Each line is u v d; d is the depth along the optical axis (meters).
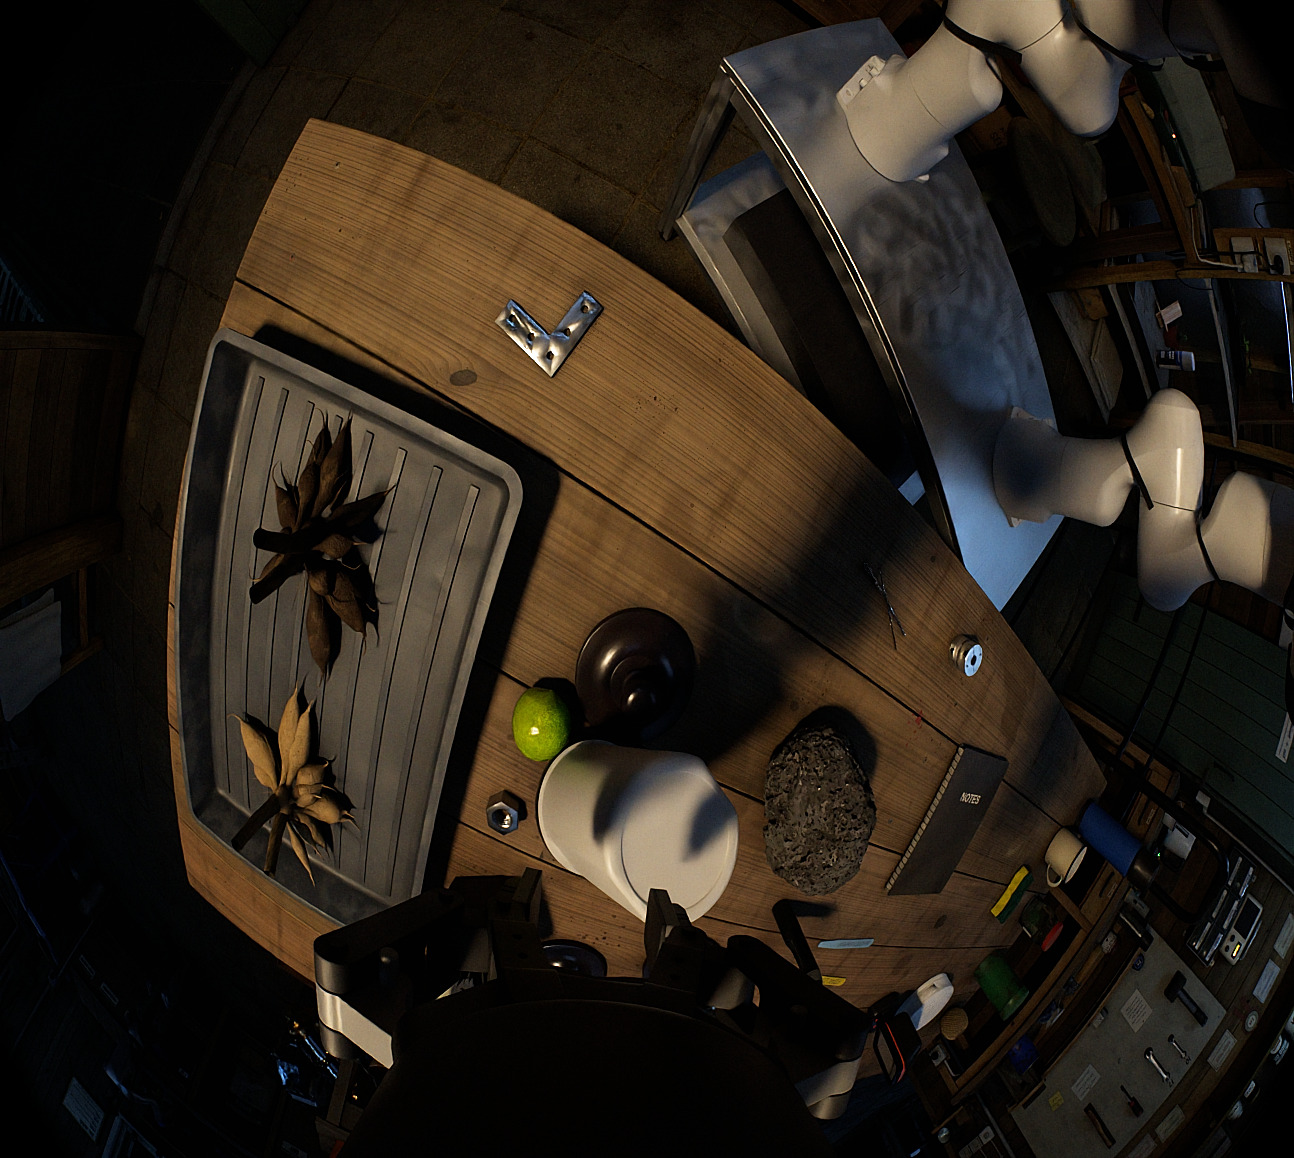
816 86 0.426
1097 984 0.986
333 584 0.288
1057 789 0.585
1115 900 0.923
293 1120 1.169
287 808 0.306
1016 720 0.496
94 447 0.594
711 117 0.530
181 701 0.262
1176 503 0.267
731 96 0.455
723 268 0.901
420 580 0.330
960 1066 1.434
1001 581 0.661
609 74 0.848
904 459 0.966
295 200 0.232
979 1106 1.182
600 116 0.883
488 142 0.855
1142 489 0.320
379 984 0.071
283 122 0.665
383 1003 0.066
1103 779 0.655
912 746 0.459
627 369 0.323
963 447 0.587
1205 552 0.218
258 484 0.284
